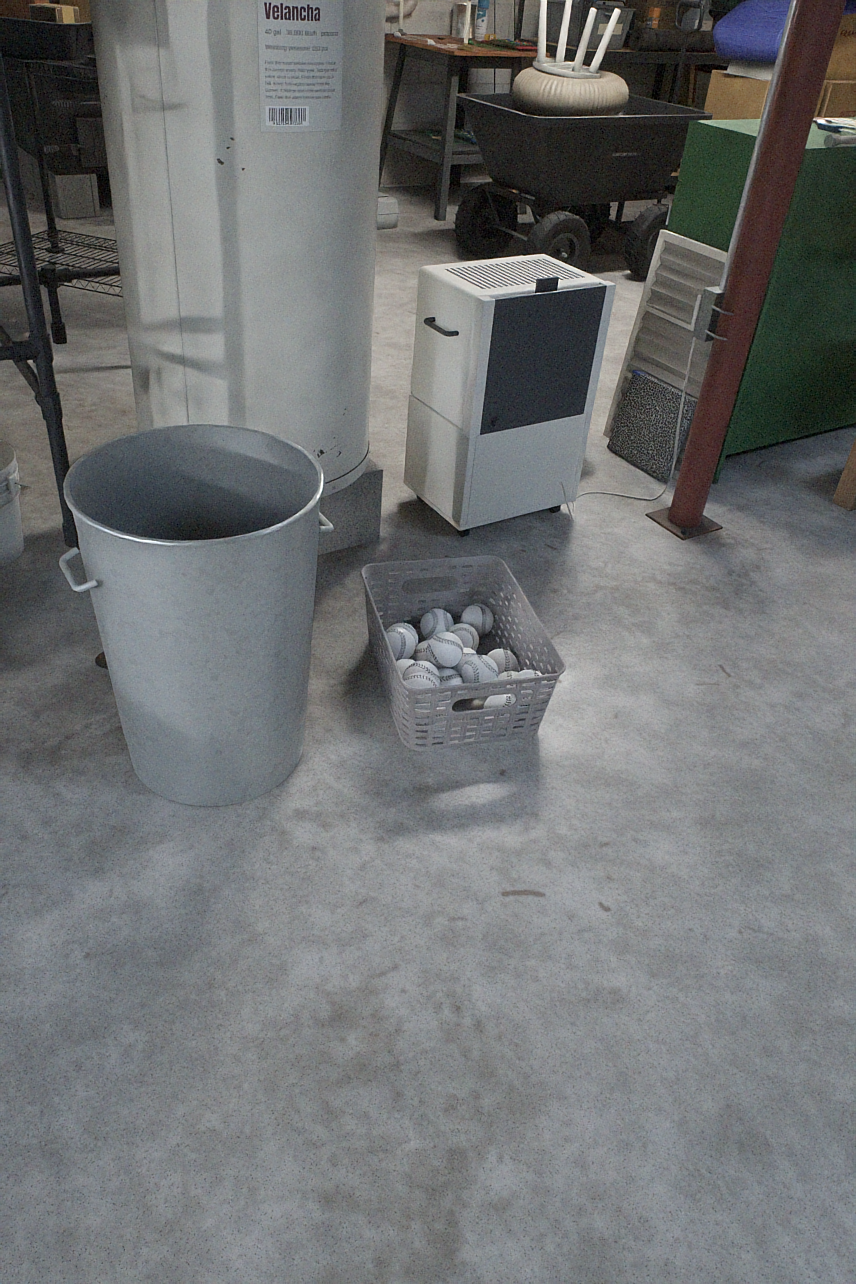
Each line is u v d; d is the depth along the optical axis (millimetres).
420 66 5456
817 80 1934
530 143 3870
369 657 2020
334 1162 1189
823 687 2045
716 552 2479
